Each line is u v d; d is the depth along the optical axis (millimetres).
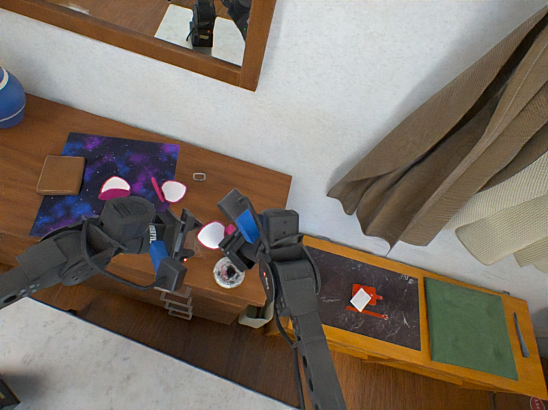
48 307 792
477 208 758
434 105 564
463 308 1199
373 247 1252
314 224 1196
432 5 481
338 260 1229
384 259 1276
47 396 707
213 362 1357
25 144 794
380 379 1468
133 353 782
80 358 754
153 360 783
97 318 1346
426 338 1149
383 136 733
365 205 857
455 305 1201
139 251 543
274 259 482
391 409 1414
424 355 1117
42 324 771
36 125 827
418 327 1162
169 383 767
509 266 1134
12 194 726
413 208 733
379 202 821
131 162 831
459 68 555
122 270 845
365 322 1129
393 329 1138
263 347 1429
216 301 927
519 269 1137
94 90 824
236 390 789
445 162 627
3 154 769
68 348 759
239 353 1395
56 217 720
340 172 886
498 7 464
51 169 755
